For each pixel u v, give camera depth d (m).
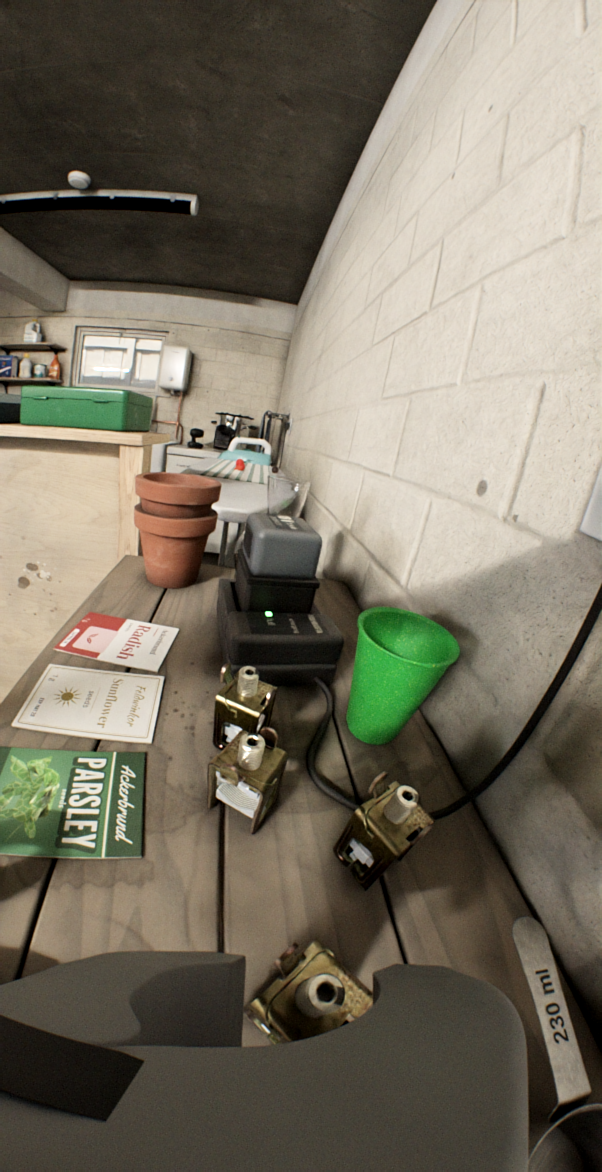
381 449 0.530
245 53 0.435
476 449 0.295
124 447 0.545
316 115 0.663
